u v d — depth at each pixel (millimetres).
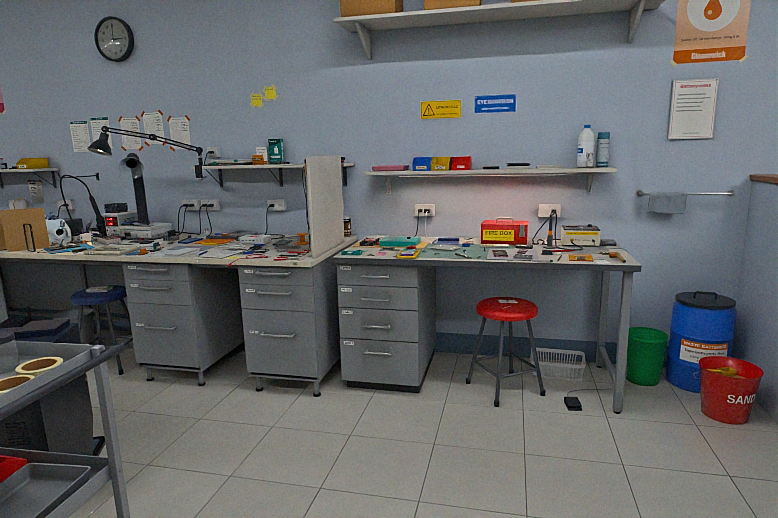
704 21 2692
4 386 1216
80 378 2189
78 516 1947
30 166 3639
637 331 3012
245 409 2728
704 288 2974
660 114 2832
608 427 2473
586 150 2839
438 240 3098
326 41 3160
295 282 2680
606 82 2859
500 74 2974
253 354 2835
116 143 3649
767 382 2573
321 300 2797
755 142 2759
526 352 3297
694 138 2809
